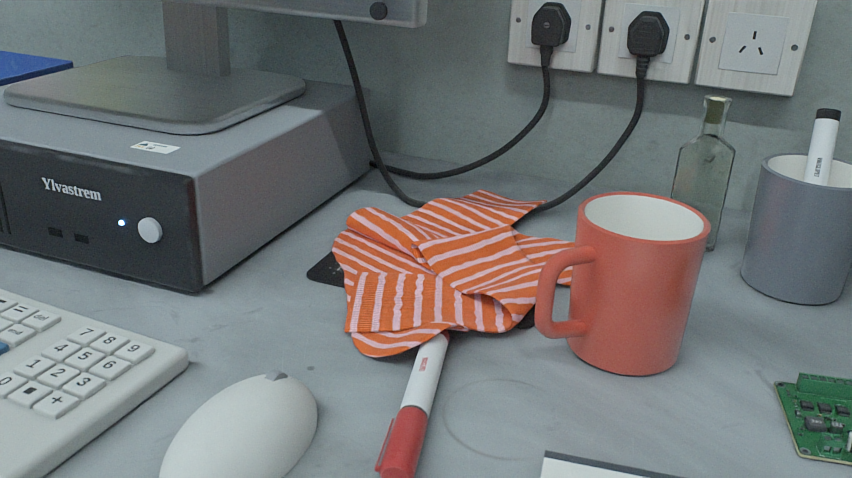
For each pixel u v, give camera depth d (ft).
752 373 1.612
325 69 2.867
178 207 1.704
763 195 1.876
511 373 1.577
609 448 1.377
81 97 2.094
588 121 2.576
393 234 2.025
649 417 1.463
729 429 1.440
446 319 1.701
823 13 2.206
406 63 2.738
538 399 1.501
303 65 2.895
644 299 1.494
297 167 2.125
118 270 1.851
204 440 1.212
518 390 1.525
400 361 1.601
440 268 1.896
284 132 2.027
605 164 2.374
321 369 1.564
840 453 1.359
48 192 1.838
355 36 2.771
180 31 2.359
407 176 2.596
